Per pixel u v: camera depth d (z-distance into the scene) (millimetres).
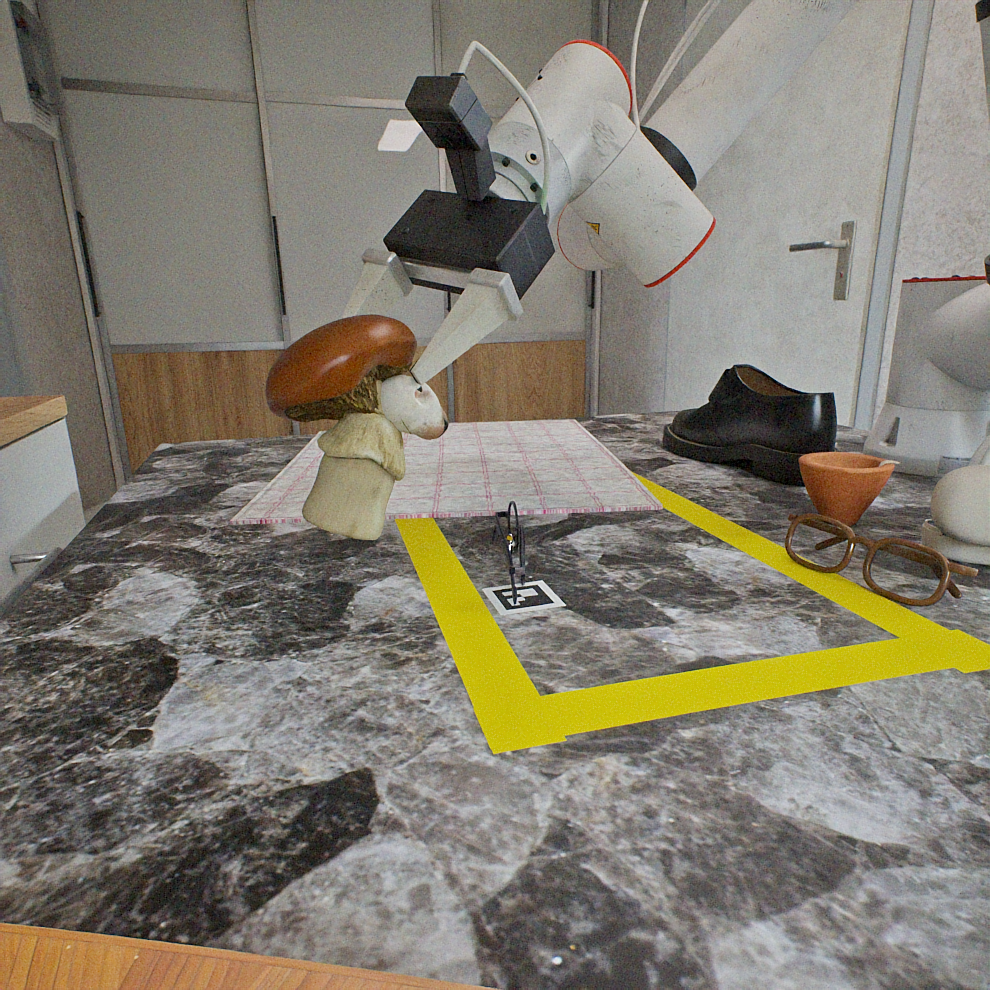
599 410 2953
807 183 1631
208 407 2592
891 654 412
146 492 790
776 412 778
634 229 590
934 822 285
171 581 537
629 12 2433
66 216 2304
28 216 1977
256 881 260
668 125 675
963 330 738
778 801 296
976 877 259
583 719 352
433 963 227
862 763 319
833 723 348
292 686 388
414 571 547
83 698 382
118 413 2514
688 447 907
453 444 1002
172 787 311
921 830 281
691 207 591
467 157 502
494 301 485
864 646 422
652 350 2461
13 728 358
